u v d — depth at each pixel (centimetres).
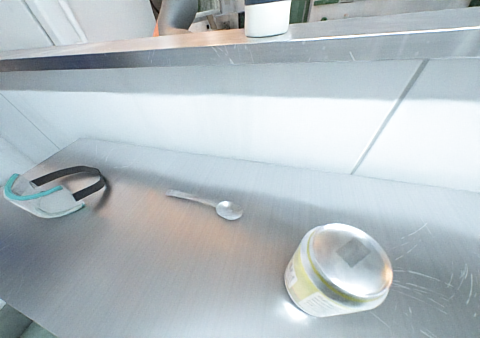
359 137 29.7
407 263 22.3
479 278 20.5
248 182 35.0
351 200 29.7
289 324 19.3
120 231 29.9
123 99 40.4
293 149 35.8
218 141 40.7
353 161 33.4
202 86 31.9
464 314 18.5
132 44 33.5
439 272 21.3
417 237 24.4
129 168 42.1
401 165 31.0
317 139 32.4
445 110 23.4
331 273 12.3
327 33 21.0
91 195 36.8
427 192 29.3
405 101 24.1
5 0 50.3
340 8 289.1
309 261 13.5
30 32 55.6
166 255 26.2
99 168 43.3
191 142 43.9
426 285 20.5
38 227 32.3
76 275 25.4
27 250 29.1
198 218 30.2
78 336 20.4
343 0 278.4
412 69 21.5
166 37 36.4
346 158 33.4
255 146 38.3
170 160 42.7
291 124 31.9
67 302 23.1
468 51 16.9
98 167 43.6
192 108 36.2
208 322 20.1
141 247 27.5
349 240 13.8
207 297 21.9
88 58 31.3
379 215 27.3
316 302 14.6
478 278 20.5
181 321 20.5
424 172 30.6
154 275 24.3
